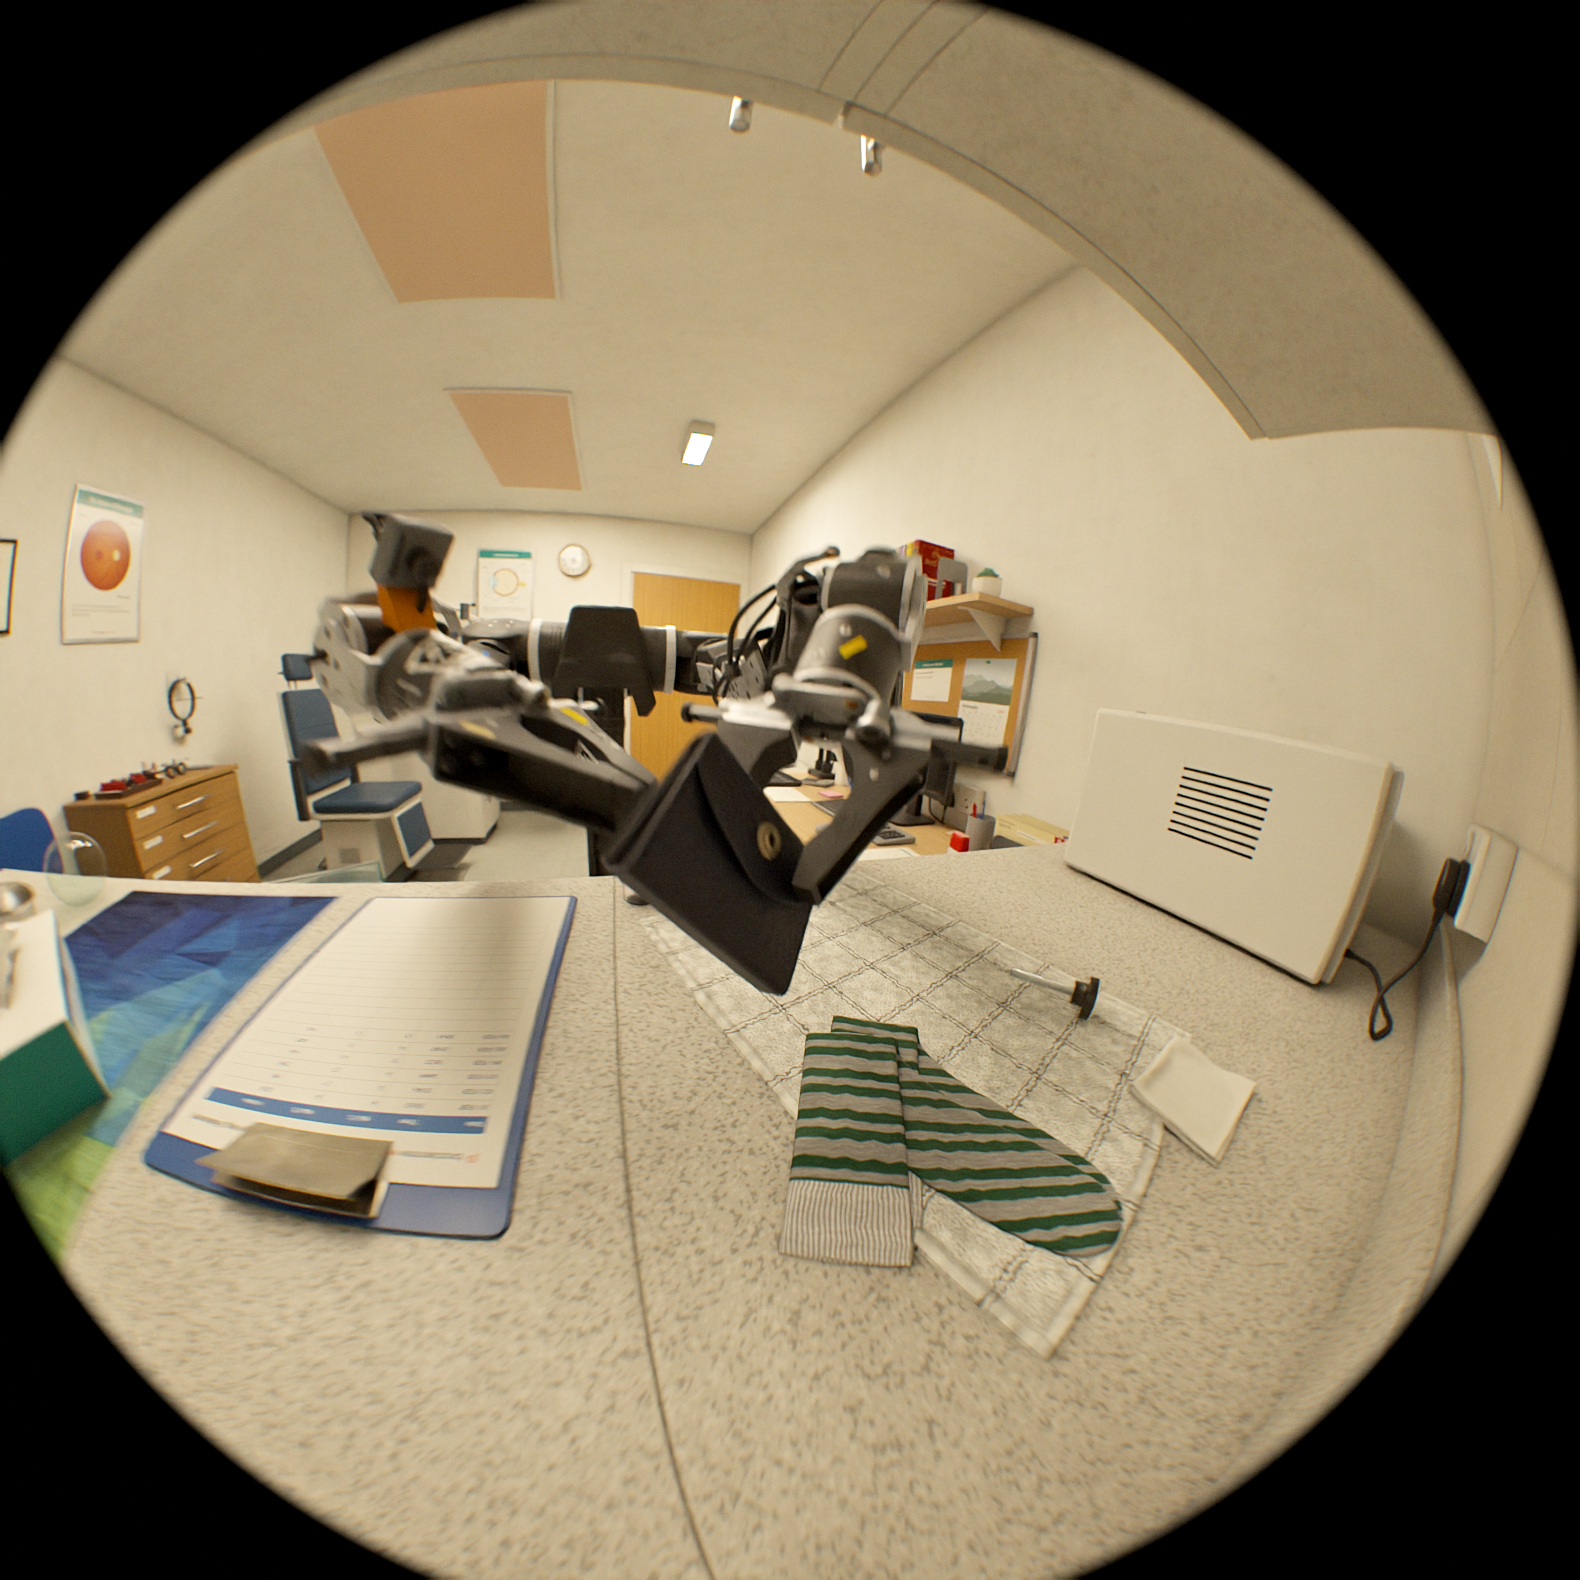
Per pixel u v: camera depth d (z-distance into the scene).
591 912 0.414
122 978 0.174
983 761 0.195
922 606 0.247
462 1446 0.052
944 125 0.074
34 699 0.463
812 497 2.377
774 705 0.241
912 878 0.546
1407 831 0.324
